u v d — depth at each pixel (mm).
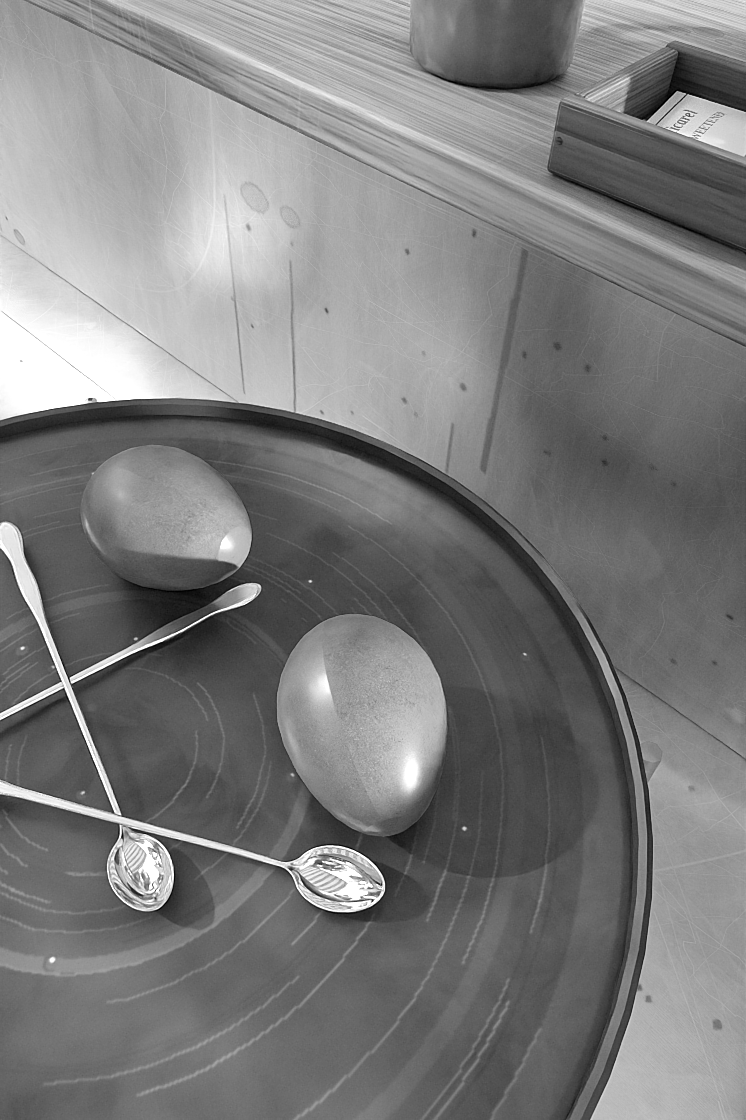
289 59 401
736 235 299
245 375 586
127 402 448
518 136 357
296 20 433
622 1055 355
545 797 323
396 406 488
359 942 287
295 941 287
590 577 452
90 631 364
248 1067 263
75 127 566
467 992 278
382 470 433
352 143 383
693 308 311
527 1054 268
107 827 310
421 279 420
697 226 306
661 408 363
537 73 383
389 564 393
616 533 421
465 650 364
